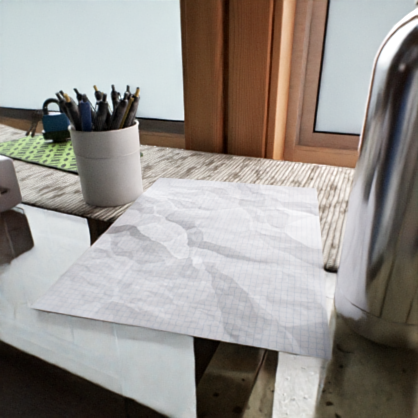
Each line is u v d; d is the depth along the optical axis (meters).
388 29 0.593
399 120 0.175
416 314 0.209
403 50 0.168
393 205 0.190
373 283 0.213
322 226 0.368
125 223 0.381
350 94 0.656
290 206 0.412
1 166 0.401
